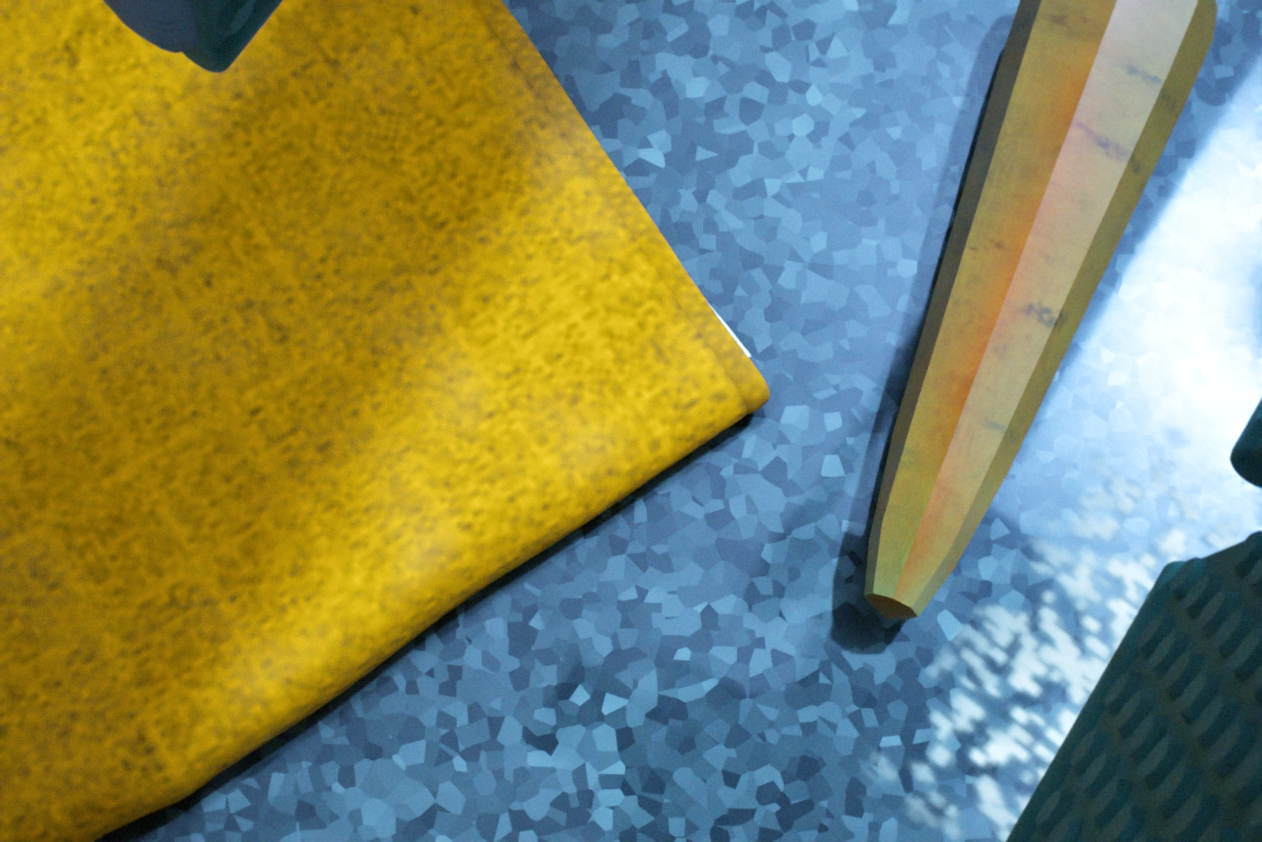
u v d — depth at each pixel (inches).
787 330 14.48
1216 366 14.38
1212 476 14.20
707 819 13.72
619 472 13.75
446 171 14.25
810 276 14.57
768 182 14.74
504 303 14.02
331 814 13.76
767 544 14.14
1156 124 13.82
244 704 13.23
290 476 13.73
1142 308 14.49
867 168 14.75
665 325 13.95
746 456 14.28
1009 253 13.57
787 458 14.27
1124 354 14.41
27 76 14.45
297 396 13.88
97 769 13.15
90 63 14.45
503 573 13.79
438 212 14.19
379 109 14.35
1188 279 14.53
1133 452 14.25
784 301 14.53
